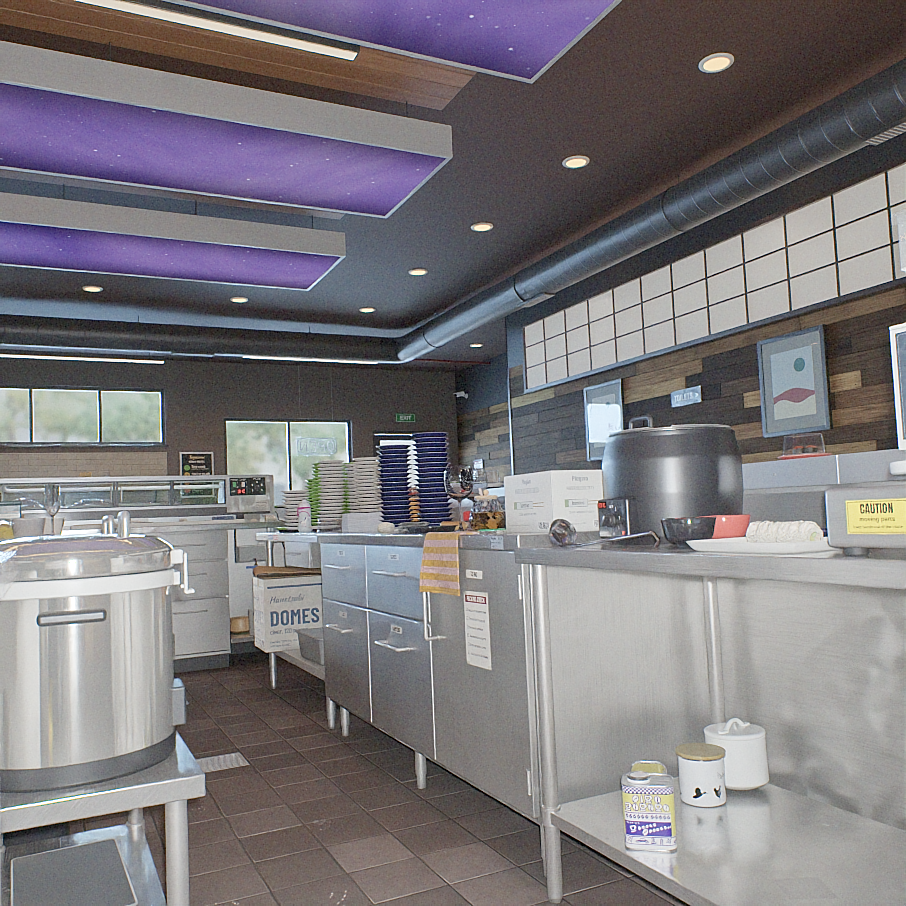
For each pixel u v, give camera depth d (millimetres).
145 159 3938
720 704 2258
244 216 5513
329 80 3823
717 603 2280
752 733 2067
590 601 2200
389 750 3367
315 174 4191
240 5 2799
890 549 1382
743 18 3499
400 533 2969
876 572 1170
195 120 3580
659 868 1661
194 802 2839
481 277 7173
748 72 3941
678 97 4154
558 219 5823
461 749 2441
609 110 4259
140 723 1494
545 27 3001
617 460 1976
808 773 2080
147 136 3707
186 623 5325
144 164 3992
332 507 4422
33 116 3486
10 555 1122
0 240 4942
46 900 1759
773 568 1336
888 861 1649
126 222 4899
